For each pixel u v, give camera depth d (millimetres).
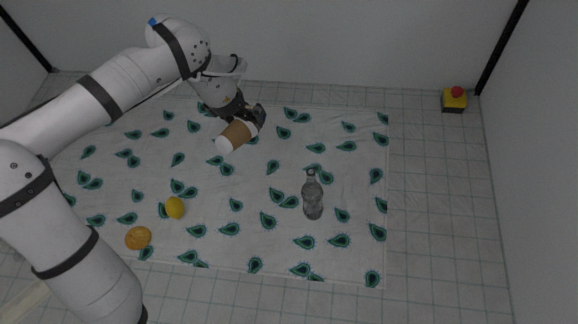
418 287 994
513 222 989
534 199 892
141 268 1070
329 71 1336
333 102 1345
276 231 1102
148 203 1178
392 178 1169
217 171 1223
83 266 498
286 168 1212
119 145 1305
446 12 1079
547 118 863
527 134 951
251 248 1079
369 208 1120
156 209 1165
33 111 524
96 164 1269
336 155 1226
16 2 1256
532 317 861
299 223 1110
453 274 1006
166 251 1091
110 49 1387
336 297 994
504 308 954
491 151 1172
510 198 1018
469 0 1039
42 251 464
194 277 1047
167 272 1059
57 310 1024
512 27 1071
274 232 1100
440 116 1282
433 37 1157
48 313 1021
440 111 1293
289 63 1329
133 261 1083
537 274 854
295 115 1324
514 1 1024
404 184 1156
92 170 1257
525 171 946
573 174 750
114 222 1151
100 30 1314
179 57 570
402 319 956
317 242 1076
